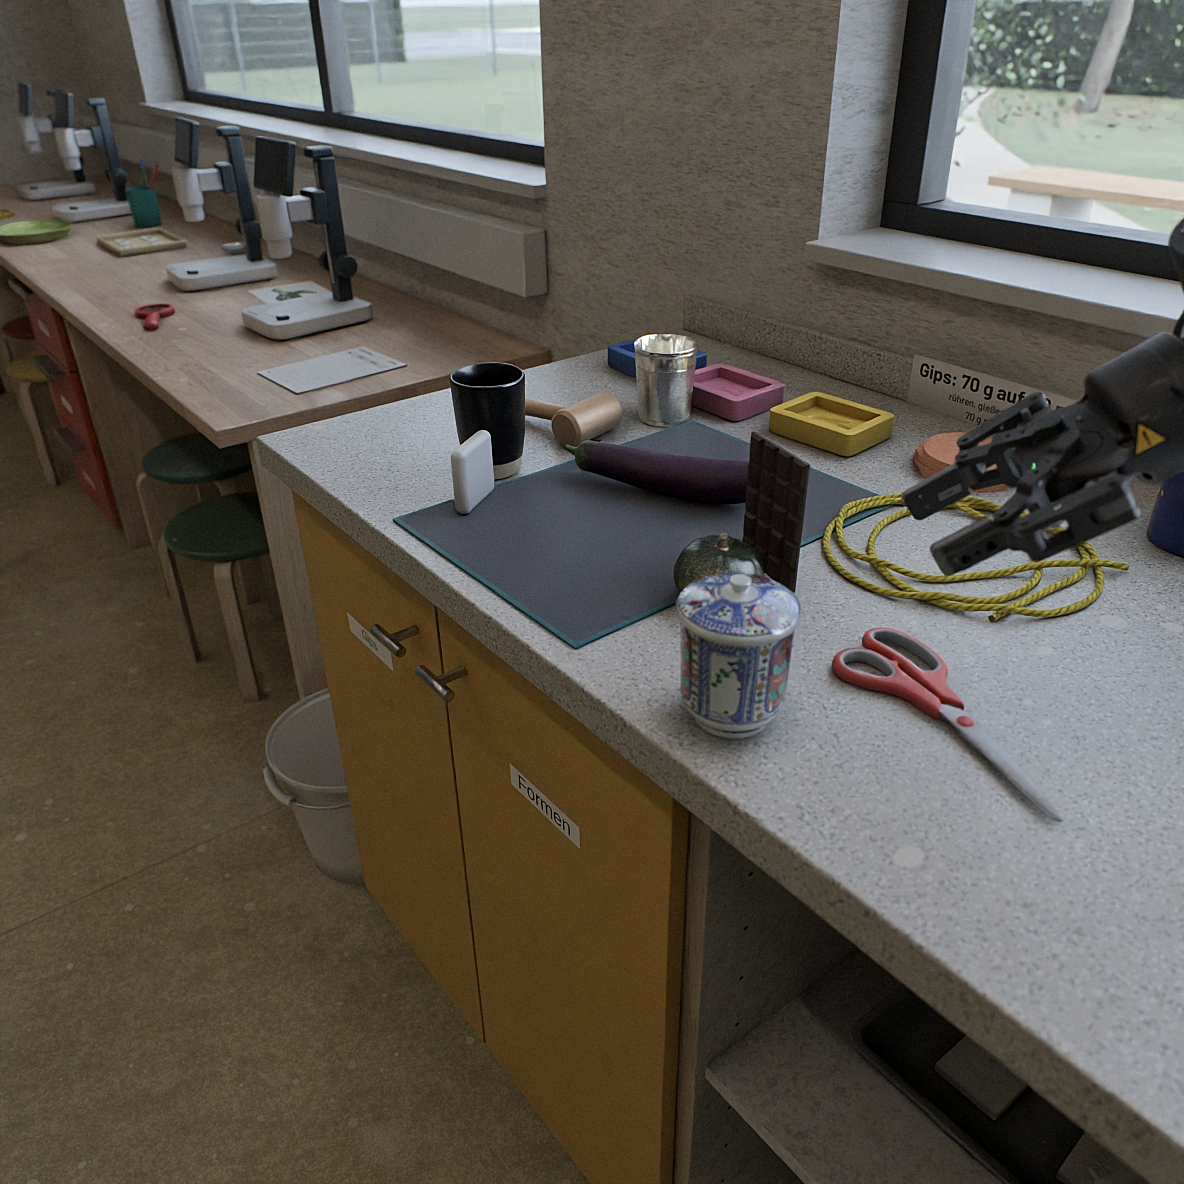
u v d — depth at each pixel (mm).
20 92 3243
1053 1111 859
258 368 1755
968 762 650
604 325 1679
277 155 1796
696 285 1473
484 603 831
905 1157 830
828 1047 918
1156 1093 454
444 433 1157
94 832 1820
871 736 675
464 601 842
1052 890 557
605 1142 1082
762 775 643
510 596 835
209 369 1755
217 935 1615
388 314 2043
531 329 1858
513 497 1000
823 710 700
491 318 1957
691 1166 978
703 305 1448
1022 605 808
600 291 1658
